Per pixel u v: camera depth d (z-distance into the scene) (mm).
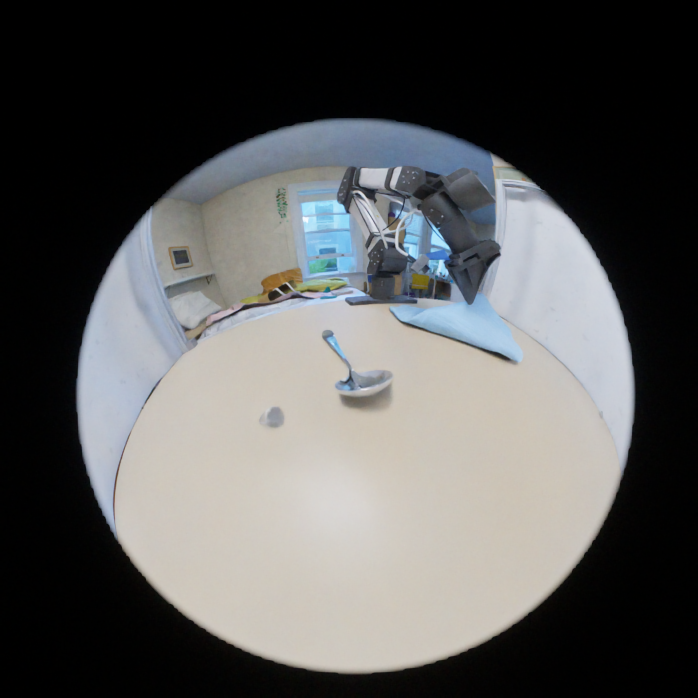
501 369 147
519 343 223
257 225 958
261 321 302
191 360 216
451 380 132
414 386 128
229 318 856
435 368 145
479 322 189
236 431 100
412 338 192
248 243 1118
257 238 1116
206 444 89
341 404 117
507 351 148
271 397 125
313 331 218
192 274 798
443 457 83
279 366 157
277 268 1577
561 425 75
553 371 153
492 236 1315
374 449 91
